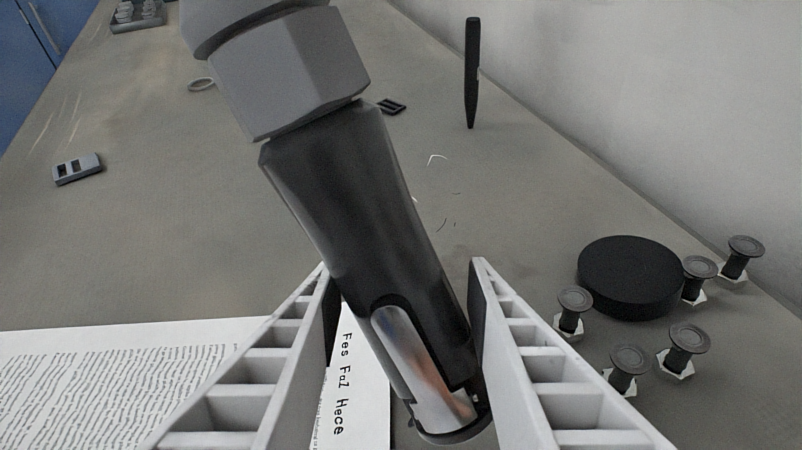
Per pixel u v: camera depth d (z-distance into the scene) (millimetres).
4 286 333
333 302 140
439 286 135
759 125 283
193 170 436
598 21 387
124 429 240
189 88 576
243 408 89
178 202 397
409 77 565
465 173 400
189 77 617
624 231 330
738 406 229
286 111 110
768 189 289
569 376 99
